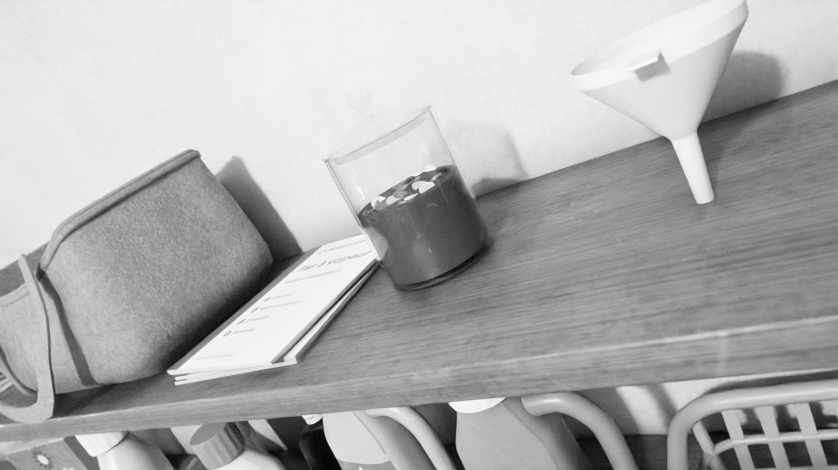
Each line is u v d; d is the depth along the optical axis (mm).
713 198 325
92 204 498
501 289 349
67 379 551
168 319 519
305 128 611
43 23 700
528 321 301
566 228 386
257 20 571
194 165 590
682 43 260
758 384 534
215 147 679
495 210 491
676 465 431
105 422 510
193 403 427
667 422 598
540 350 272
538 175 526
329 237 672
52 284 498
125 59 672
